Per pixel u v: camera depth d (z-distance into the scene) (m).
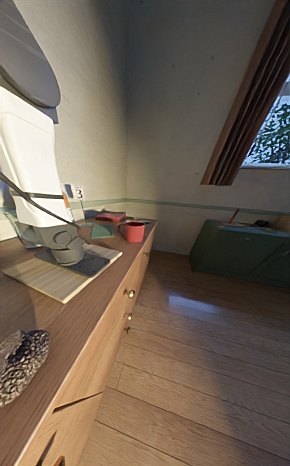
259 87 0.676
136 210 1.420
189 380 0.525
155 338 0.668
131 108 0.909
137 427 0.412
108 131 0.763
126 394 0.477
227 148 0.837
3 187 0.359
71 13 0.416
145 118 0.924
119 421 0.420
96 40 0.530
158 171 1.120
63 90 0.452
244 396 0.493
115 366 0.550
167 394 0.484
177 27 0.670
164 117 0.896
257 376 0.552
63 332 0.151
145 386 0.500
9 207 0.374
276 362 0.606
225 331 0.730
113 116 0.774
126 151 1.069
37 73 0.113
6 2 0.088
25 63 0.104
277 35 0.561
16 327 0.153
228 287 1.094
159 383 0.511
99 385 0.333
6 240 0.398
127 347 0.620
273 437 0.412
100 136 0.704
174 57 0.730
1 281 0.222
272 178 0.960
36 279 0.219
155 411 0.444
